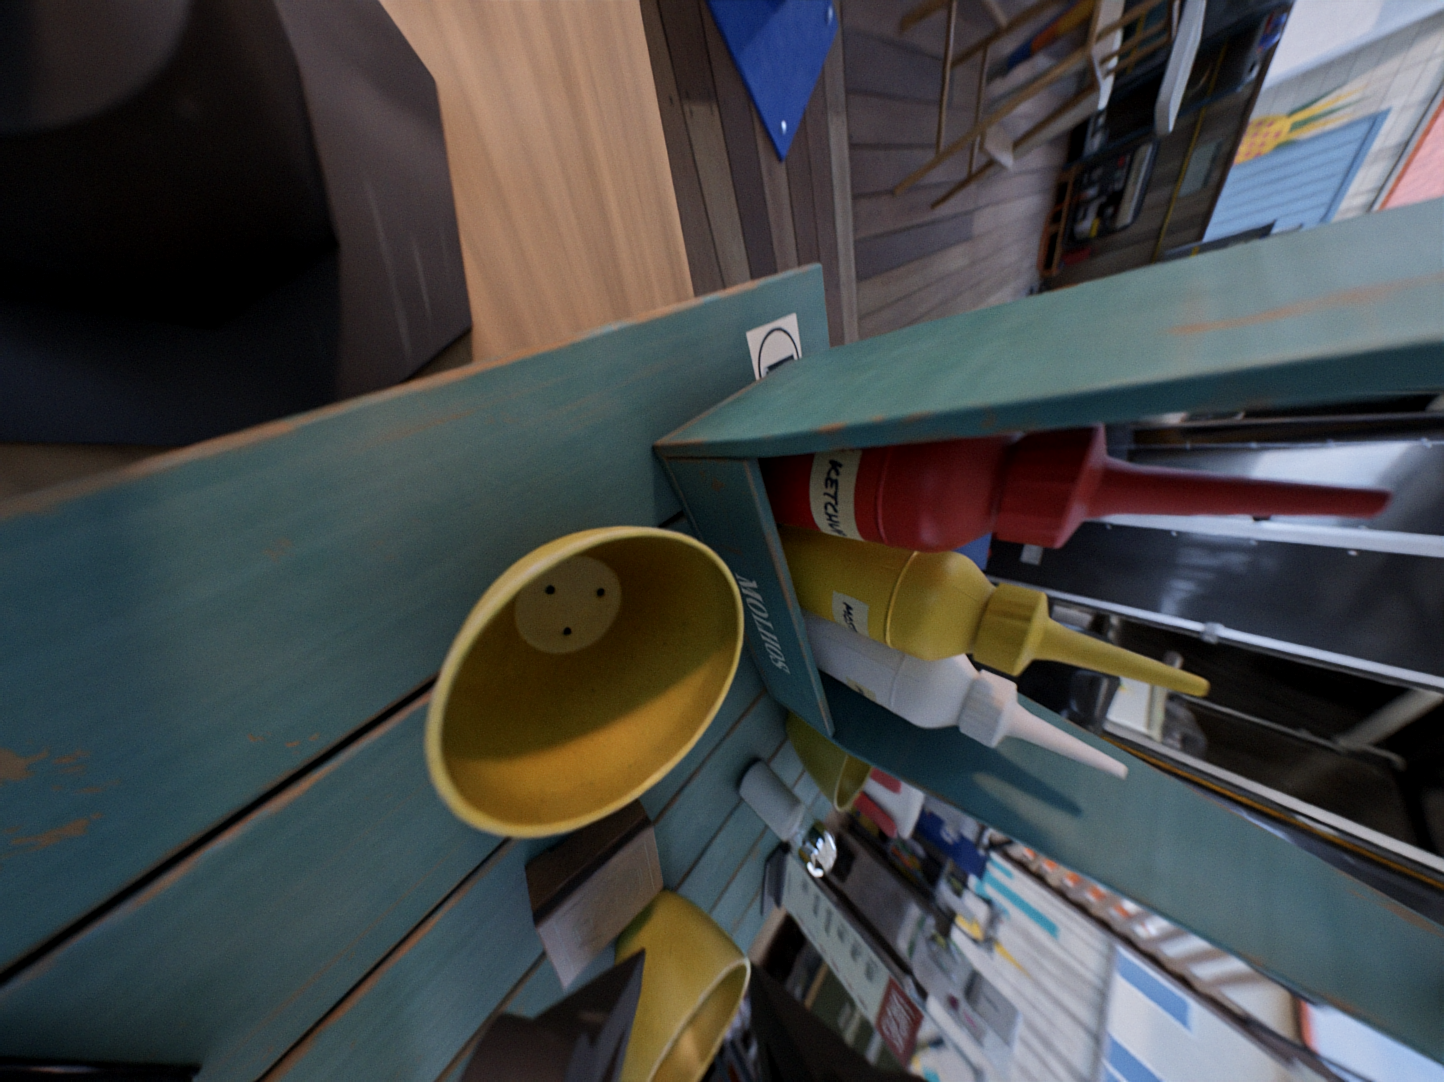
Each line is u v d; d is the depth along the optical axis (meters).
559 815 0.096
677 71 0.773
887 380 0.100
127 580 0.079
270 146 0.080
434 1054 0.162
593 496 0.148
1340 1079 1.964
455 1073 0.172
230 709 0.094
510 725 0.109
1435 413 1.118
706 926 0.225
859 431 0.083
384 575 0.108
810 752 0.284
